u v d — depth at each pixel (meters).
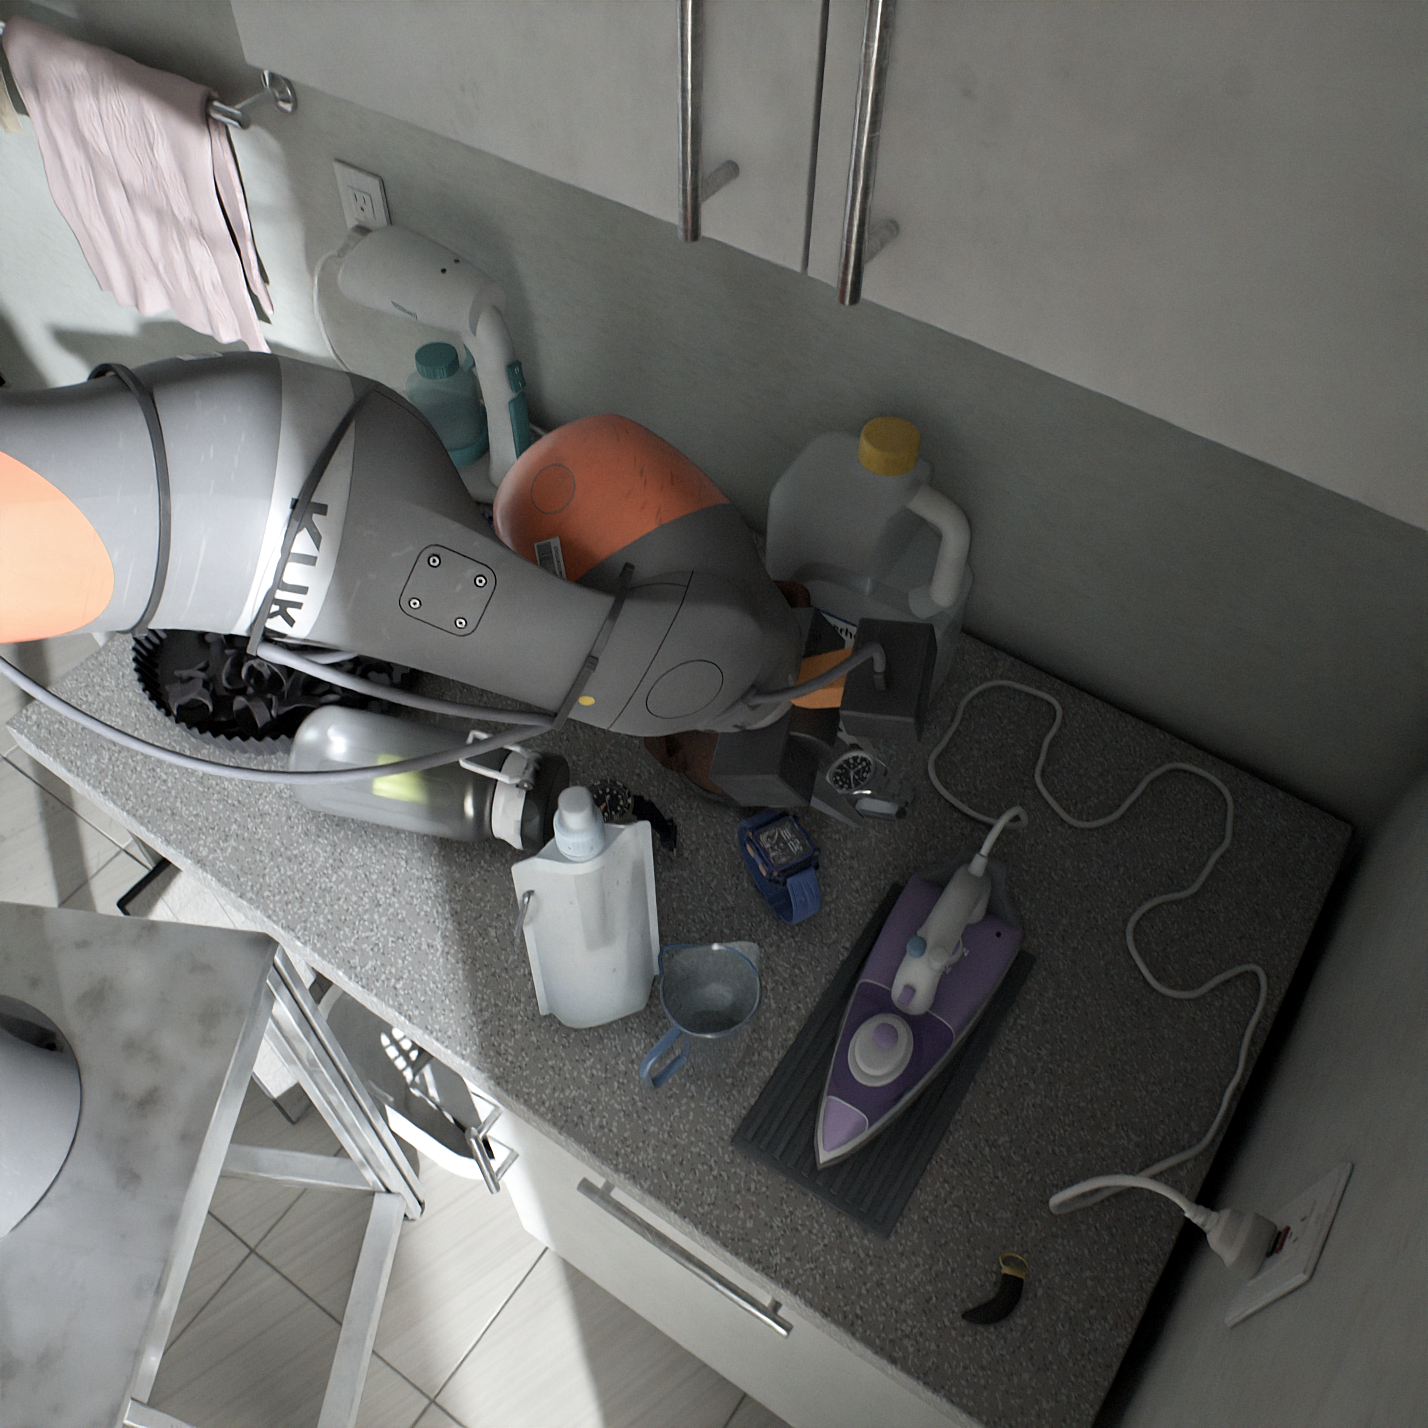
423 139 1.202
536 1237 1.580
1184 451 0.951
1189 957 1.004
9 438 0.474
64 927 1.117
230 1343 1.634
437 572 0.579
